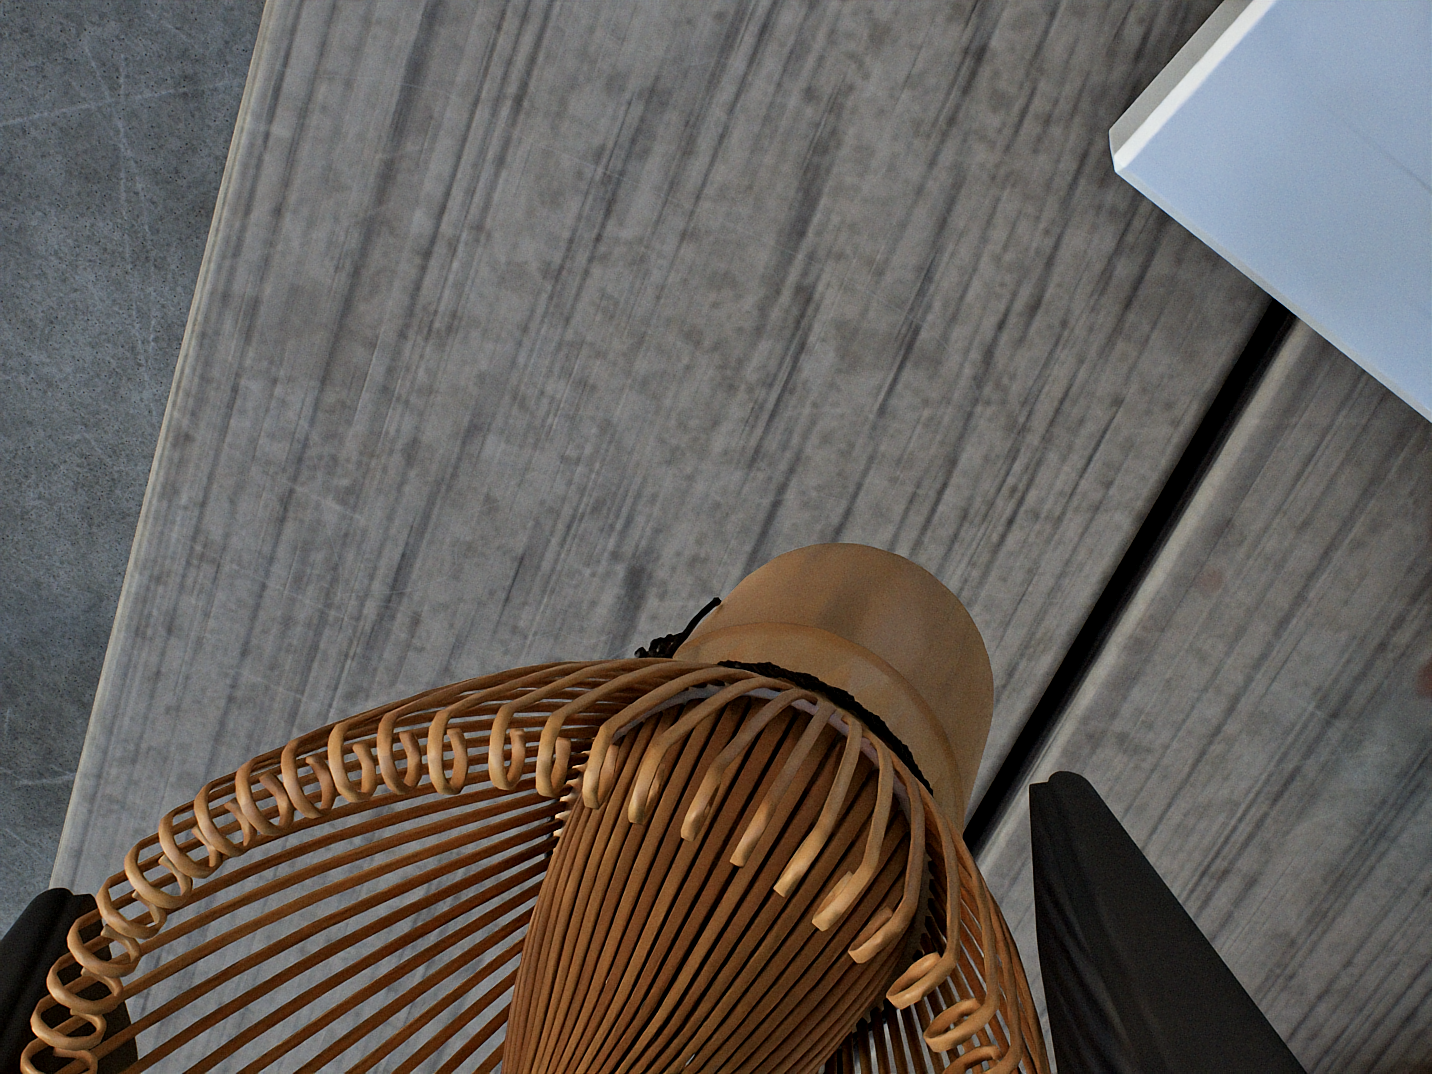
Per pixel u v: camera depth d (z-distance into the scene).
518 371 0.278
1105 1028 0.088
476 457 0.286
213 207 1.085
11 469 1.188
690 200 0.262
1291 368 0.267
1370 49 0.230
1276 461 0.274
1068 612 0.289
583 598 0.297
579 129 0.258
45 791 1.320
